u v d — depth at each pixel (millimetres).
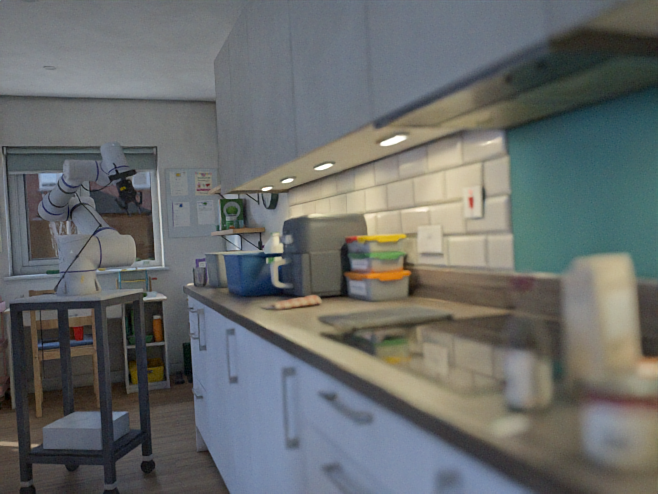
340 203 2663
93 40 3607
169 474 2946
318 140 1766
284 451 1513
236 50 2736
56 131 4884
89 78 4404
